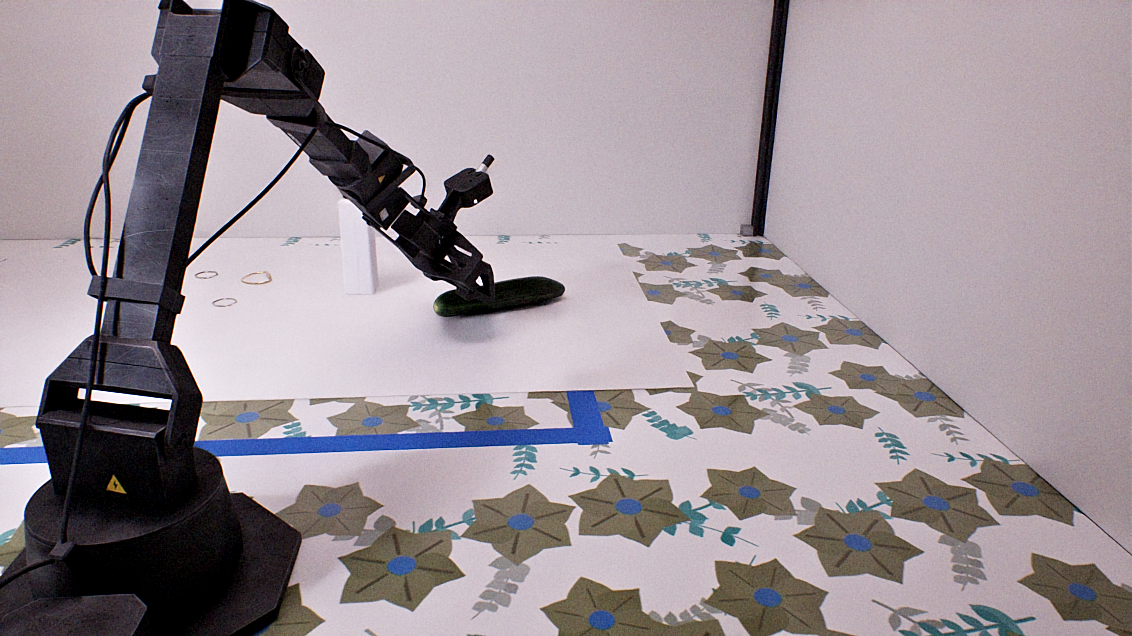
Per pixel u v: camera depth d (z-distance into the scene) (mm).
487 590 599
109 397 862
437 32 1333
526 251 1377
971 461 782
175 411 532
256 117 1351
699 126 1434
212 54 581
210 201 1393
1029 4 763
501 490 720
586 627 567
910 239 983
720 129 1440
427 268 1012
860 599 599
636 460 771
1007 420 806
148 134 578
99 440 535
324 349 988
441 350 992
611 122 1416
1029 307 770
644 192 1467
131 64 1302
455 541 652
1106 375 676
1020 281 783
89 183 1362
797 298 1194
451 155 1407
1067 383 722
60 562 505
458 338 1028
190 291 1164
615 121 1416
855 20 1117
